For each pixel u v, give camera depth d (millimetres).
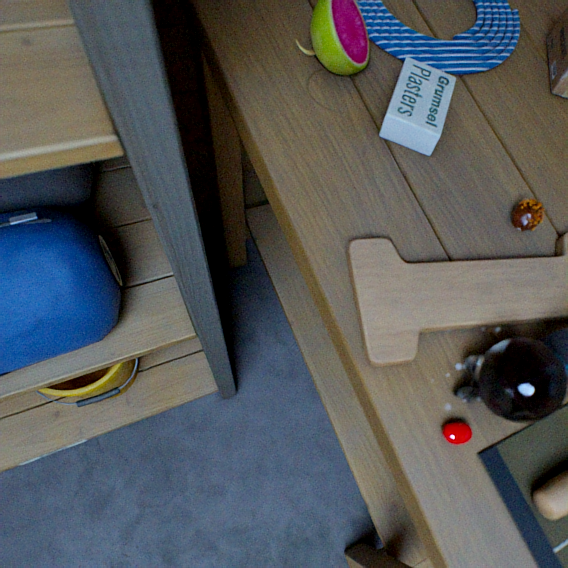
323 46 437
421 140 452
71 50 324
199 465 1152
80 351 656
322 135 449
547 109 534
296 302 1127
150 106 296
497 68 541
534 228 455
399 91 450
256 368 1269
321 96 467
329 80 477
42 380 632
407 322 378
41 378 633
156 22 758
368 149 455
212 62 474
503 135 503
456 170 470
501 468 363
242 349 1279
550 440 383
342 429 1041
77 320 571
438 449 362
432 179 459
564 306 418
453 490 354
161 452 1144
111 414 1024
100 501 1079
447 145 480
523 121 518
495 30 550
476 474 362
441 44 523
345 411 1057
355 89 480
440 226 441
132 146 319
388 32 510
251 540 1118
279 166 425
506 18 568
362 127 464
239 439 1194
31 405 996
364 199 433
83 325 581
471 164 478
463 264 411
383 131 456
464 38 537
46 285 526
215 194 1064
